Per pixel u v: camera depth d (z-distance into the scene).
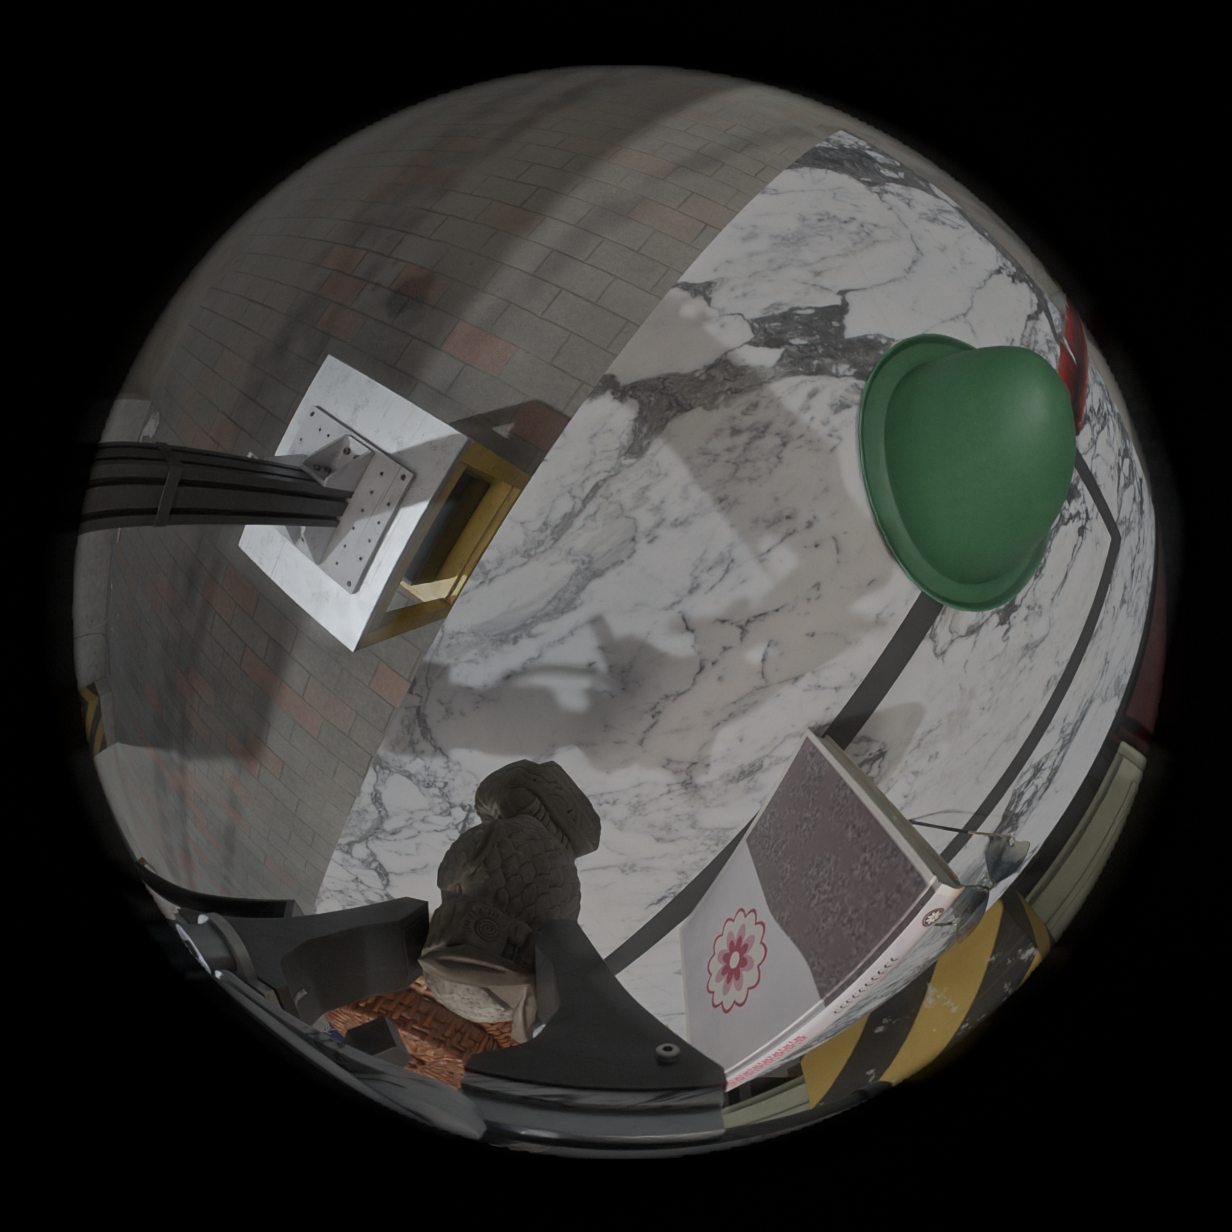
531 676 0.334
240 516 0.358
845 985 0.152
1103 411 0.255
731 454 0.303
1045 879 0.488
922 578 0.302
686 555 0.315
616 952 0.376
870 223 0.258
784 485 0.304
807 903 0.221
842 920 0.184
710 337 0.290
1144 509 0.263
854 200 0.254
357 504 0.542
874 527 0.304
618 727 0.337
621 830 0.351
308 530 0.490
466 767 0.350
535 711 0.338
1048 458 0.177
